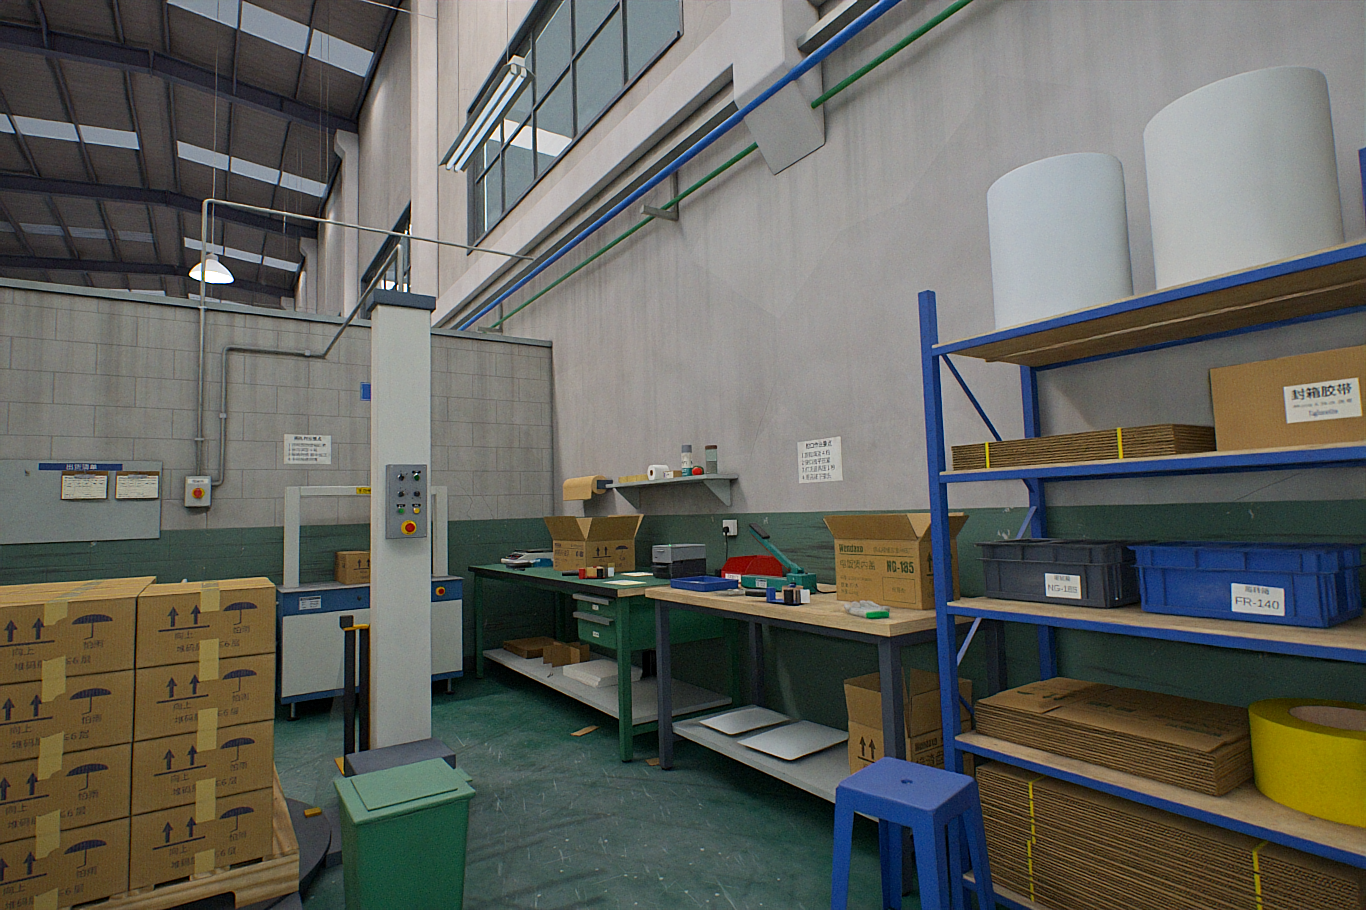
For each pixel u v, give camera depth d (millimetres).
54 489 4331
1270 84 1655
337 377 5286
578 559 4464
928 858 1764
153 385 4660
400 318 3084
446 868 1854
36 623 1929
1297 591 1605
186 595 2119
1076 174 2037
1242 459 1557
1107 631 1783
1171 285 1807
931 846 1762
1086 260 2016
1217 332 2096
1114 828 1789
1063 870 1887
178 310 4769
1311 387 1565
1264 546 1829
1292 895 1499
